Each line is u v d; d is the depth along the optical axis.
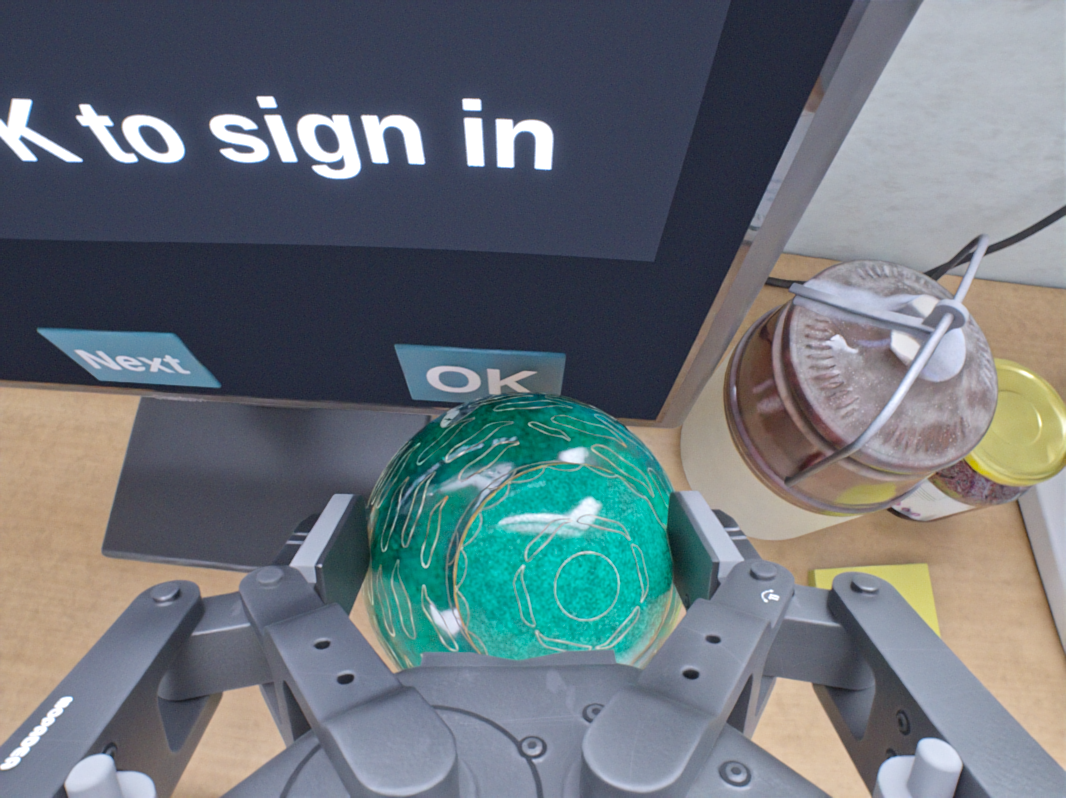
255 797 0.068
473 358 0.217
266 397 0.261
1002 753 0.072
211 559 0.347
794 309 0.249
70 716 0.078
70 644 0.339
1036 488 0.358
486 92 0.120
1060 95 0.291
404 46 0.111
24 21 0.107
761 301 0.425
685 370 0.220
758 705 0.106
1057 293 0.434
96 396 0.394
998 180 0.351
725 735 0.078
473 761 0.075
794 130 0.123
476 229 0.158
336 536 0.131
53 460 0.378
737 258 0.163
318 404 0.266
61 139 0.133
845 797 0.317
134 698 0.083
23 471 0.375
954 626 0.349
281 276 0.181
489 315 0.195
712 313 0.187
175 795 0.313
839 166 0.360
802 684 0.338
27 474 0.374
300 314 0.199
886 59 0.108
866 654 0.096
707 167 0.134
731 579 0.113
